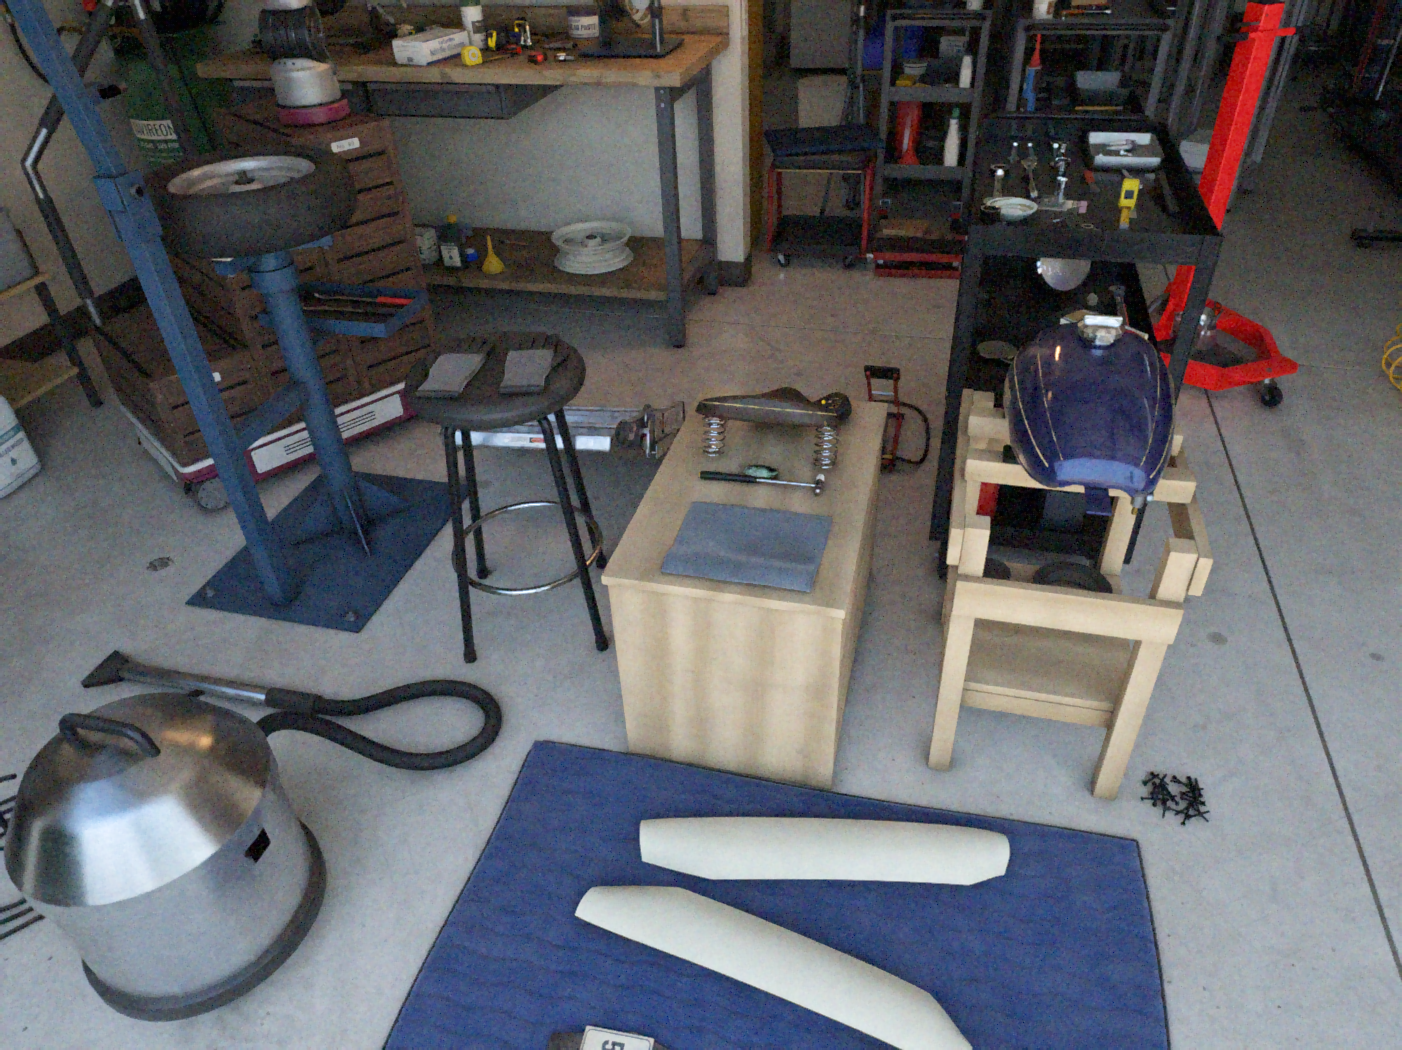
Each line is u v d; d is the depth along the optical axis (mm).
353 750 1732
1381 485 2436
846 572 1533
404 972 1486
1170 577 1397
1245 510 2376
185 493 2511
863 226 3630
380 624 2146
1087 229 1777
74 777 1245
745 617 1536
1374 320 3200
